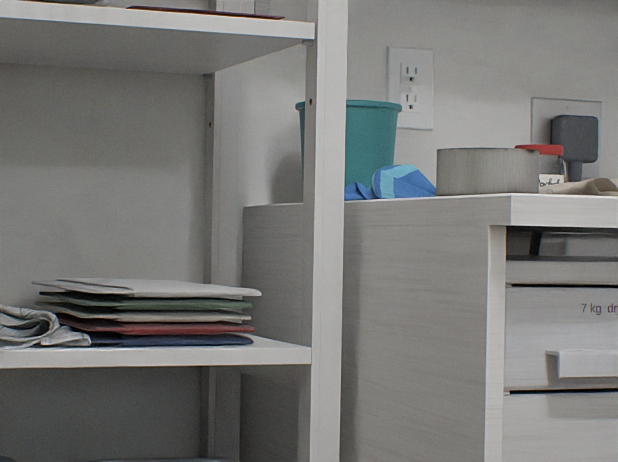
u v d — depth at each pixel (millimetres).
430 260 1423
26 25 1504
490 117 2090
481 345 1321
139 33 1548
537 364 1361
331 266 1572
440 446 1395
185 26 1518
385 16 2031
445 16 2064
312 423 1564
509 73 2100
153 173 1914
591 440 1386
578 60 2141
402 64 2034
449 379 1380
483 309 1319
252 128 1963
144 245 1910
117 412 1898
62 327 1578
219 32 1532
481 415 1319
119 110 1898
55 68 1868
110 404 1894
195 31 1525
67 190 1874
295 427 1758
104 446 1892
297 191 1986
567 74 2134
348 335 1611
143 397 1910
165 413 1920
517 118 2105
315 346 1566
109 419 1894
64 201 1873
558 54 2129
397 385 1488
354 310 1596
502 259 1318
